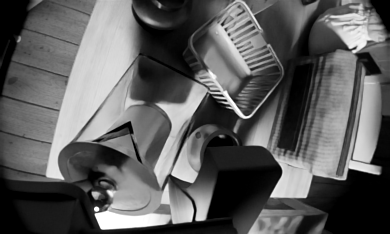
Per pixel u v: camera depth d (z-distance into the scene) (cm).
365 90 62.5
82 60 26.6
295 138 39.0
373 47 185.9
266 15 42.8
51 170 25.6
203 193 5.7
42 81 80.2
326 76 36.2
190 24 34.1
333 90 35.0
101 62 27.9
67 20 82.4
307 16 50.5
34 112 79.5
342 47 41.1
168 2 25.7
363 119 61.7
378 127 57.0
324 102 35.6
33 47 76.5
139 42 30.2
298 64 43.5
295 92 42.1
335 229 239.3
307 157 35.5
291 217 54.4
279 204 166.7
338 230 244.4
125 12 28.7
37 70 78.7
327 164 33.6
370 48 190.2
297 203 76.2
